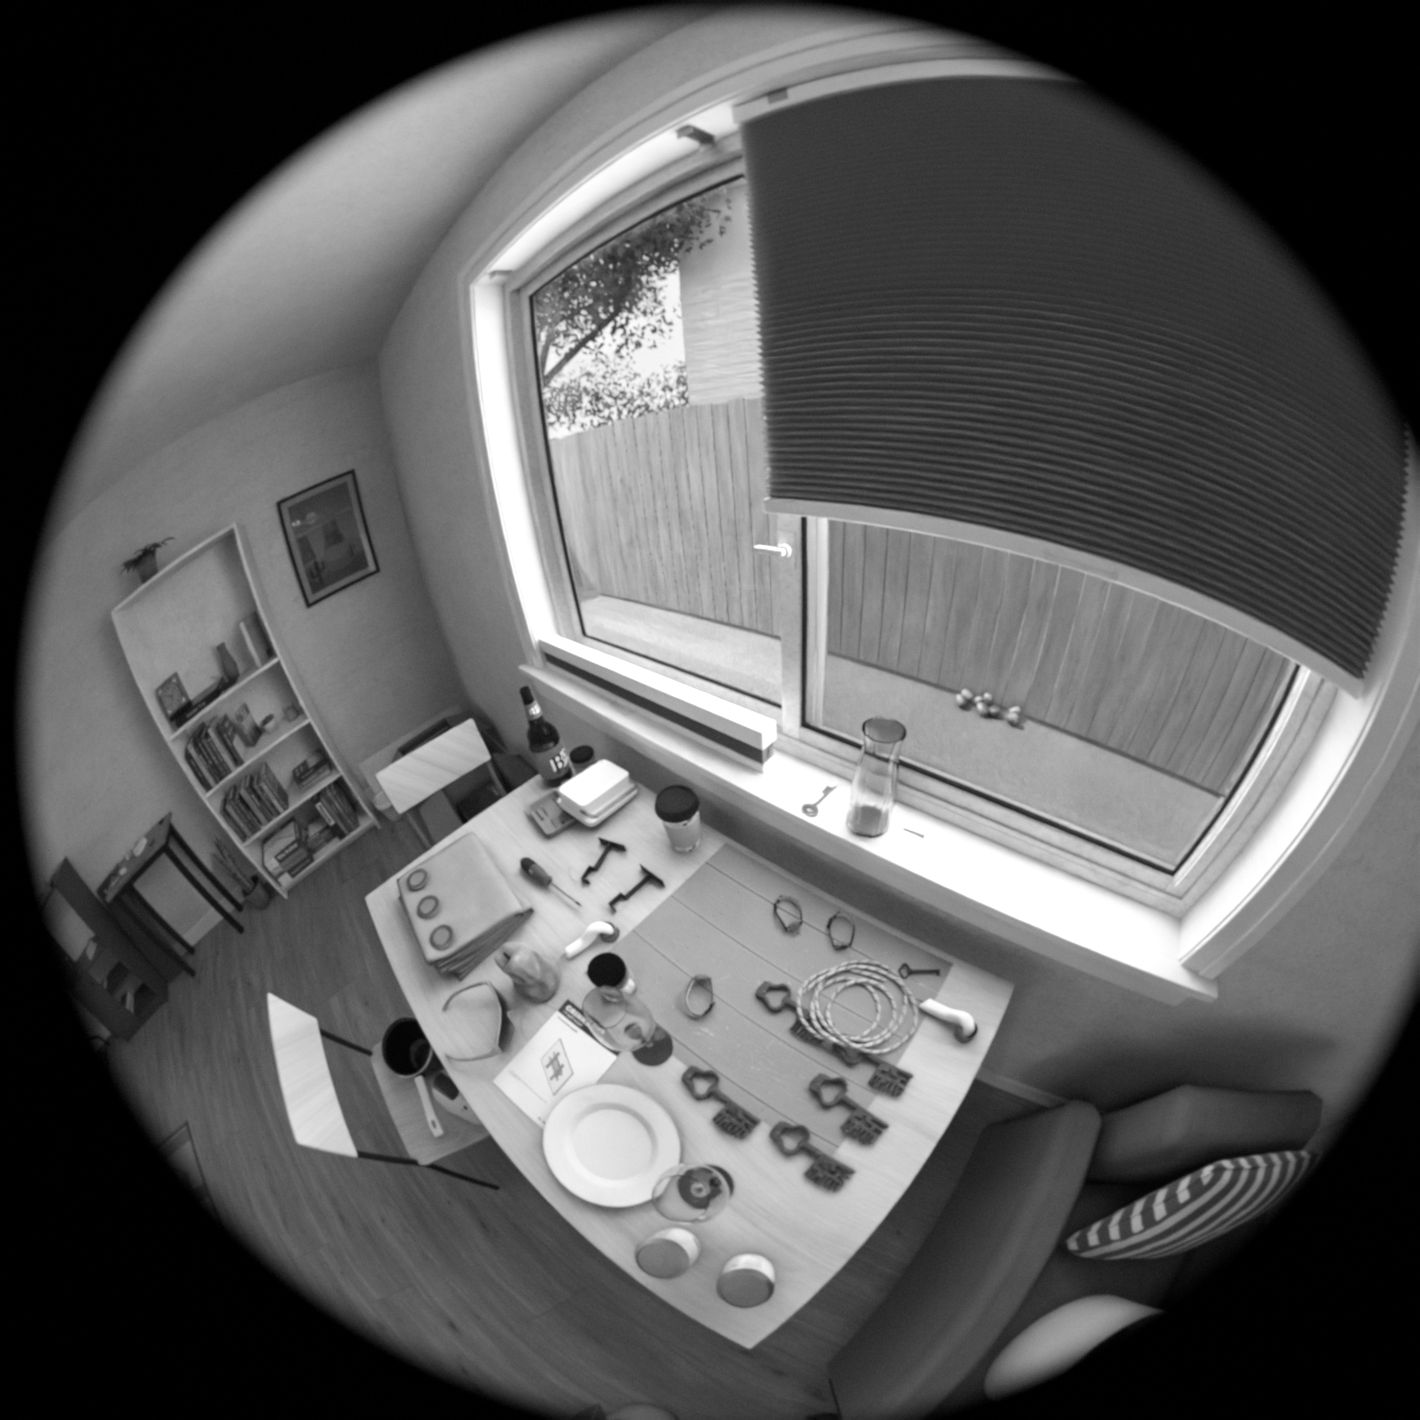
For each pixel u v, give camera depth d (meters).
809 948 0.716
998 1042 0.819
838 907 0.780
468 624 1.695
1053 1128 0.454
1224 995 0.352
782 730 0.908
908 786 0.763
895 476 0.460
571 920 0.778
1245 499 0.199
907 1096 0.479
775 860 1.000
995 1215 0.371
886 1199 0.346
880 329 0.360
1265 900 0.278
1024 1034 0.741
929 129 0.129
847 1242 0.295
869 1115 0.458
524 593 1.176
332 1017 1.024
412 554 1.912
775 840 0.956
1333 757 0.189
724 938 0.744
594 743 1.337
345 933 1.372
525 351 0.813
